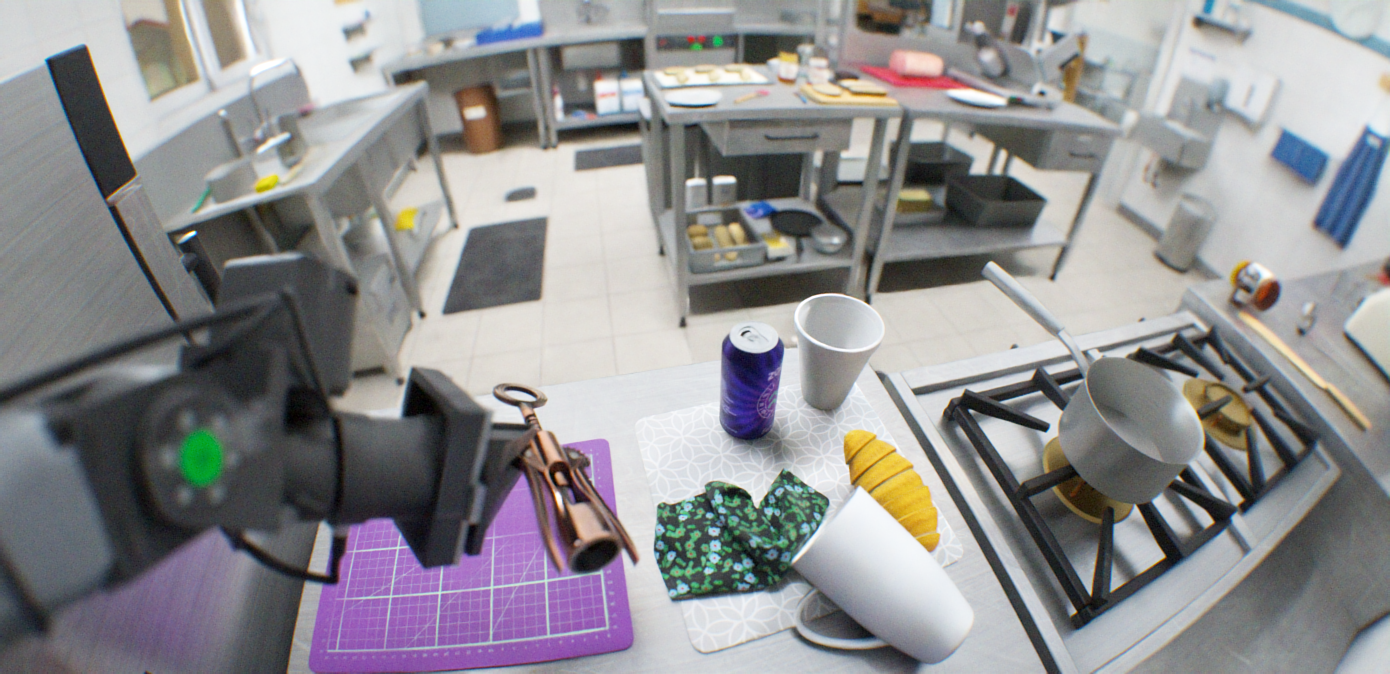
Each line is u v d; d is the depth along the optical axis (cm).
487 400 55.9
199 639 25.4
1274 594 47.3
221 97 140.3
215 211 116.0
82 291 19.8
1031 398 61.4
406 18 331.4
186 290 31.4
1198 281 250.3
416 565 39.9
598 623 37.2
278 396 15.9
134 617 19.8
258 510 14.3
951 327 208.8
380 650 33.6
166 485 10.3
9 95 11.5
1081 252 266.9
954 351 196.9
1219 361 66.6
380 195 173.0
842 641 35.3
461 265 245.8
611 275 237.5
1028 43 207.9
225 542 31.8
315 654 32.3
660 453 50.3
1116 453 40.9
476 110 351.6
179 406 11.1
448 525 24.8
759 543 39.6
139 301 25.6
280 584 37.8
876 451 43.9
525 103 407.5
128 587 20.1
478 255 252.9
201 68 130.1
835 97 155.1
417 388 27.8
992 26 229.0
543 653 35.1
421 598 37.6
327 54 224.4
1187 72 229.1
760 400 47.0
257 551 17.8
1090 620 36.5
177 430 11.0
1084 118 181.6
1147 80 475.0
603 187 316.7
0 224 12.5
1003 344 200.3
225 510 12.7
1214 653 43.9
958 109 162.7
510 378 185.1
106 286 22.1
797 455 50.1
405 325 197.2
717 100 147.8
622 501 46.4
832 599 35.1
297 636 33.4
